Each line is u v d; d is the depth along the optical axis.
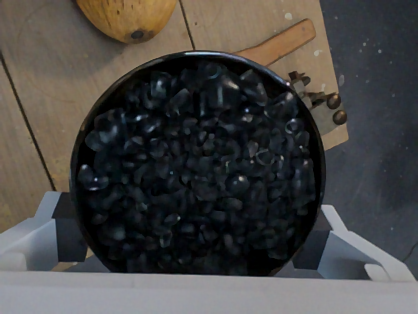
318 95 0.538
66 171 0.431
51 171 0.425
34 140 0.424
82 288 0.092
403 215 1.880
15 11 0.399
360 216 1.762
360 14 1.673
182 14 0.476
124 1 0.355
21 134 0.410
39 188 0.421
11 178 0.409
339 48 1.639
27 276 0.094
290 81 0.548
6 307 0.085
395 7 1.758
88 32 0.430
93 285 0.093
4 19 0.395
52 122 0.421
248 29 0.514
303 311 0.094
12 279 0.092
